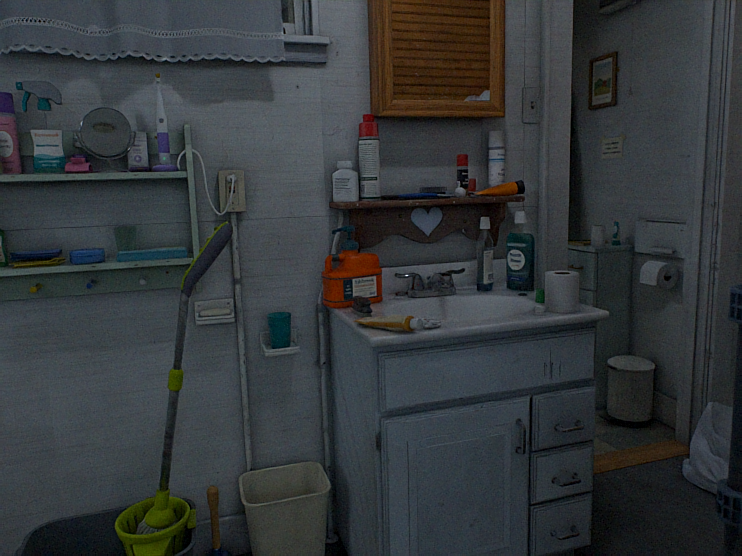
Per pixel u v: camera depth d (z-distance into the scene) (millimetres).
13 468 1565
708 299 2262
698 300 2308
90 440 1616
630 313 2799
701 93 2210
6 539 1584
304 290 1746
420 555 1433
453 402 1431
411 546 1424
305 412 1799
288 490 1764
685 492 2058
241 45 1519
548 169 1925
